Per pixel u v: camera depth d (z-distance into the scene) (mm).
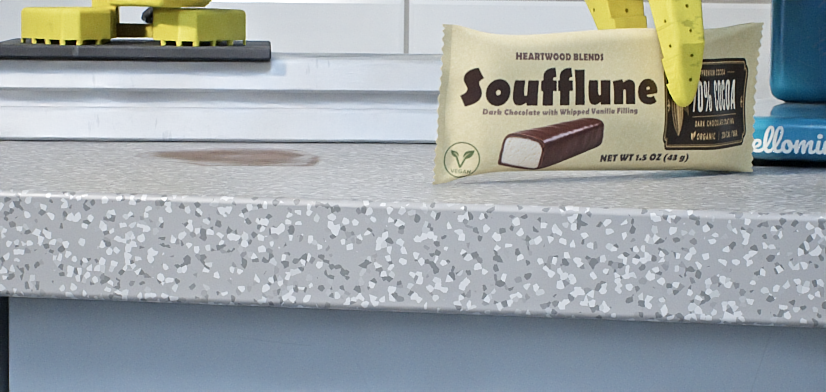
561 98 903
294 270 832
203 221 837
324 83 1118
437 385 867
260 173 938
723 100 958
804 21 1116
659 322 849
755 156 1001
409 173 946
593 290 812
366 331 871
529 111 897
